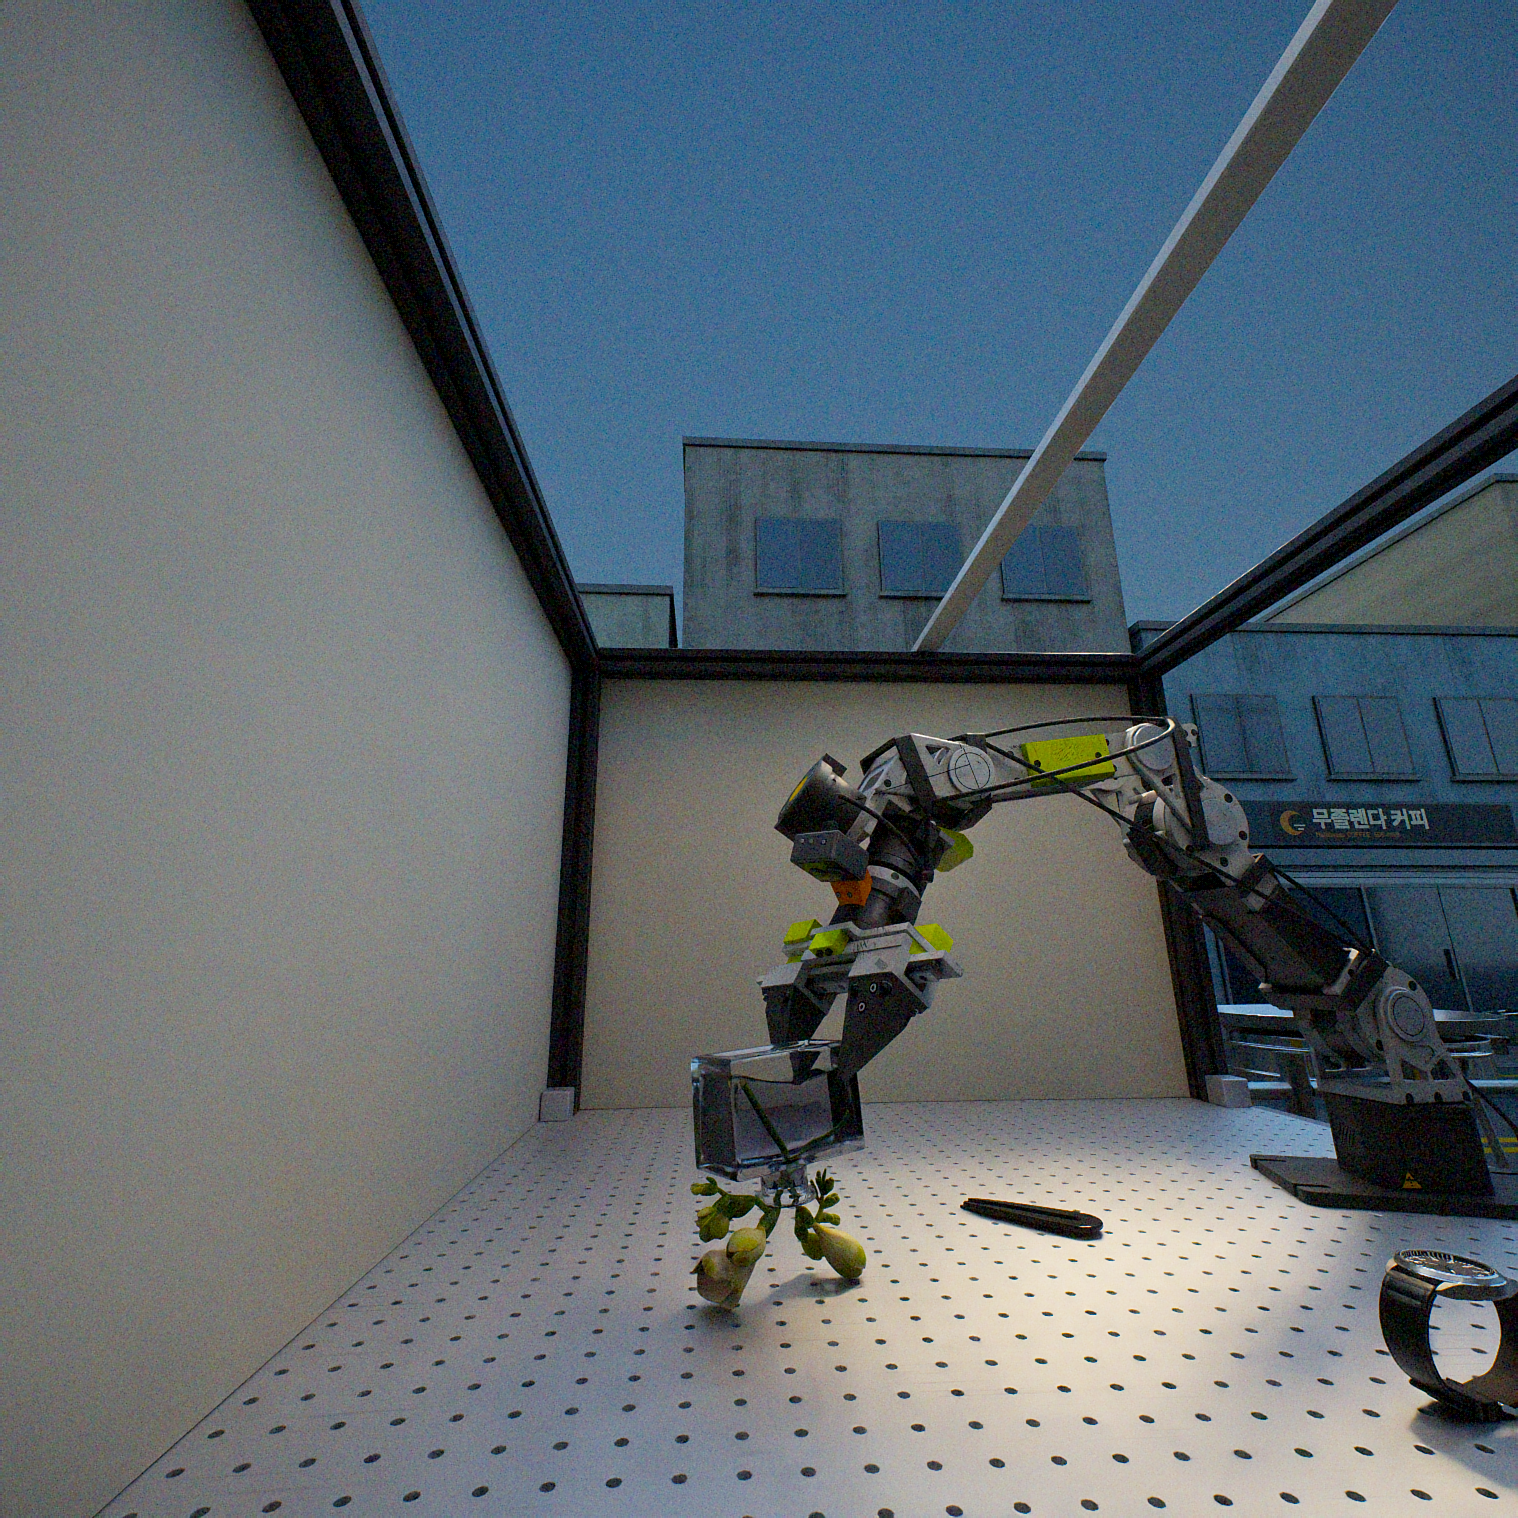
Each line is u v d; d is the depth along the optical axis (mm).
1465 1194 621
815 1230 484
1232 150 488
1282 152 485
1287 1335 410
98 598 282
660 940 1126
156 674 311
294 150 413
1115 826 1216
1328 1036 687
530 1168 755
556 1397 356
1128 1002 1143
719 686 1239
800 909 1150
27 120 257
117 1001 292
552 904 1054
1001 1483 295
